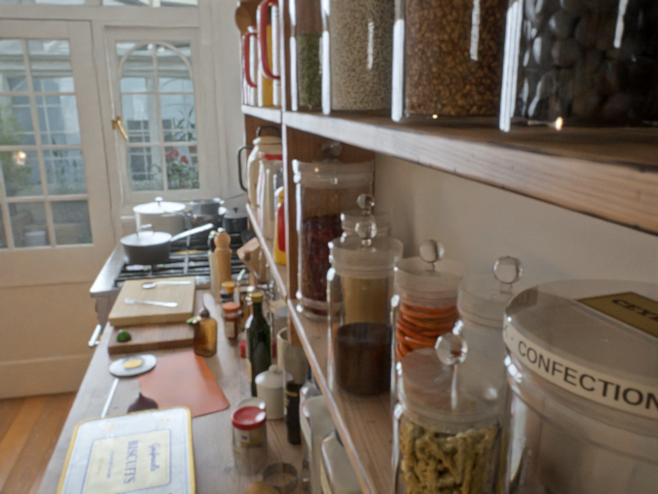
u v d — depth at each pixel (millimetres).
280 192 1146
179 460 1048
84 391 1422
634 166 167
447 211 673
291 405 1158
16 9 2587
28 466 2499
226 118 2914
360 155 936
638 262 377
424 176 737
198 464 1134
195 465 1131
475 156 263
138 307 1830
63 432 1247
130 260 2307
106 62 2725
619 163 174
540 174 213
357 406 634
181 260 2391
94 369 1538
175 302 1873
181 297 1920
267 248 1307
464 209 628
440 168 304
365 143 441
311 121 655
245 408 1122
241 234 2832
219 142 2927
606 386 209
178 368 1534
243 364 1560
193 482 986
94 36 2685
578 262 438
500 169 241
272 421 1283
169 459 1051
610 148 207
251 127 1801
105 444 1098
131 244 2271
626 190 170
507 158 235
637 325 242
